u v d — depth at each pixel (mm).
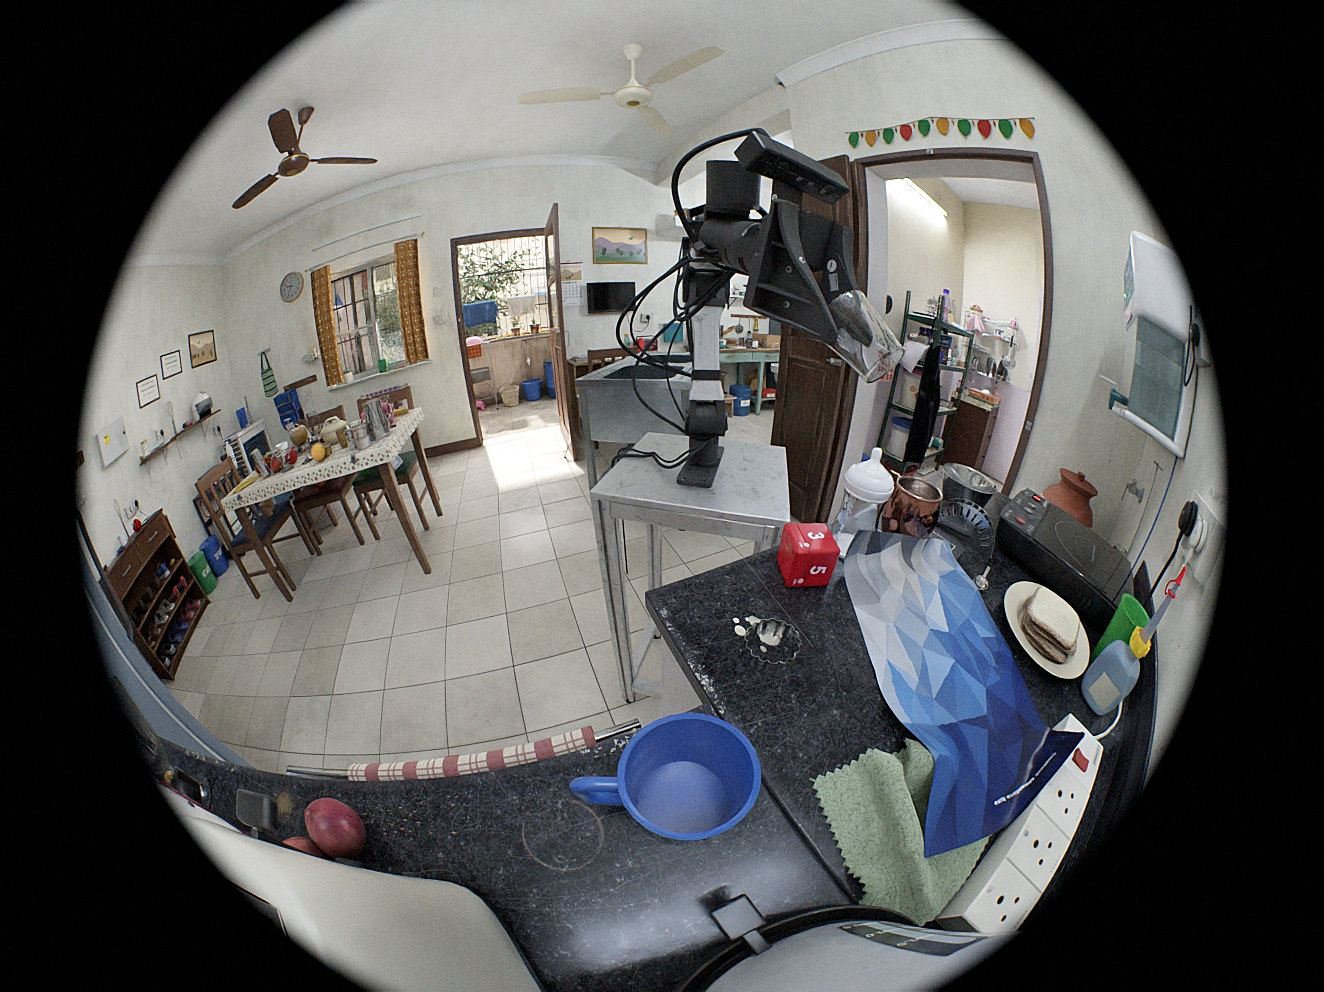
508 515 2130
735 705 268
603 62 899
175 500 832
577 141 1934
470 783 191
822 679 280
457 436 3130
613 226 2773
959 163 569
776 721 248
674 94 1287
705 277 568
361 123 725
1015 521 372
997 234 1525
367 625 1243
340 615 1260
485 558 1747
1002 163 384
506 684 1095
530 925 90
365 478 1672
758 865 138
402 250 2017
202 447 1213
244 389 1742
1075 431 557
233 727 457
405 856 113
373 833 119
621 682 987
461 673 1112
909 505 395
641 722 989
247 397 1796
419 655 1154
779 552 430
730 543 1845
